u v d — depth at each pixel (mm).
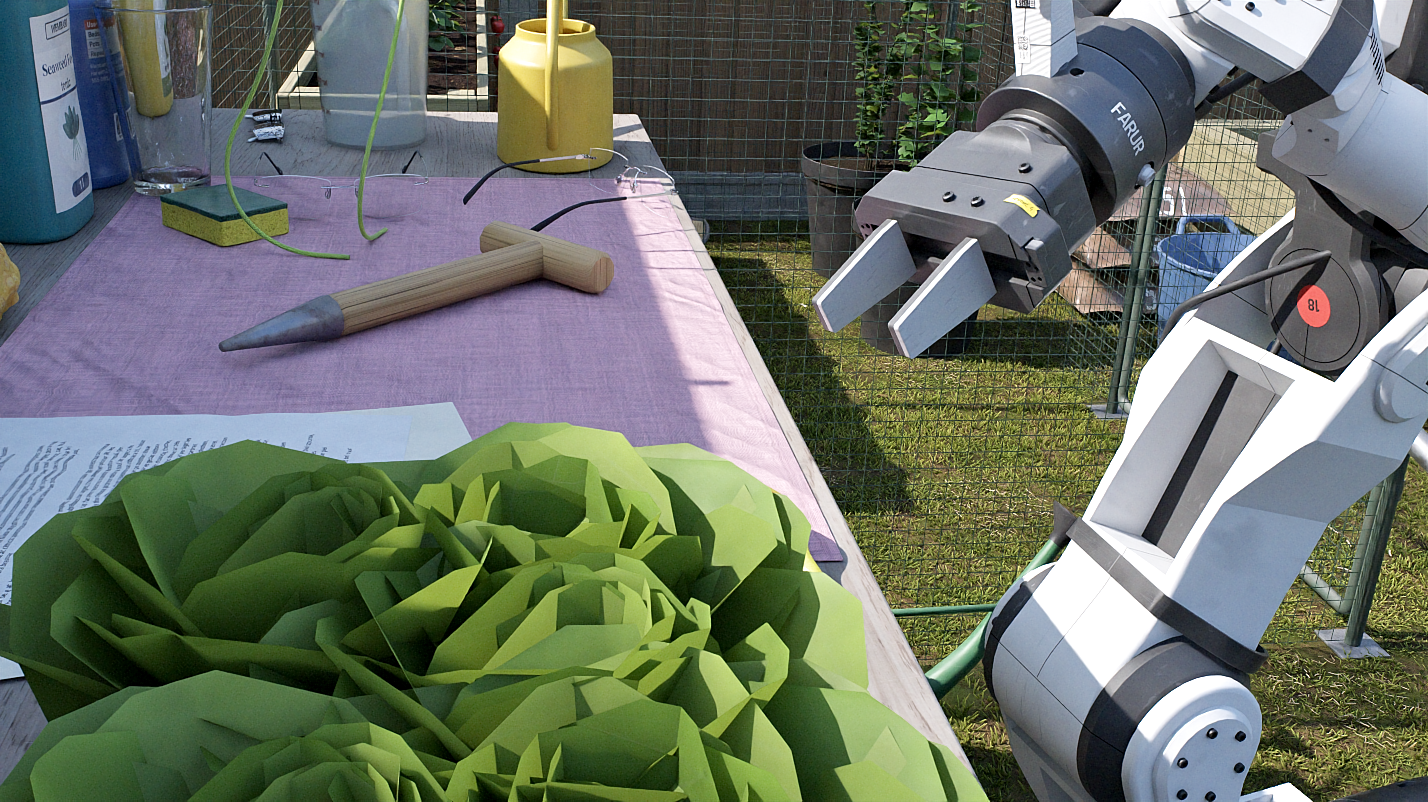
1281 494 946
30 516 630
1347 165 737
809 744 311
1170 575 953
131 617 355
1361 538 2158
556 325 898
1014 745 1140
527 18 3818
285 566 336
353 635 329
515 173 1263
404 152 1318
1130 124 686
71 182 1018
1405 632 2241
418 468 425
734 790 278
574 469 397
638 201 1189
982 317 3576
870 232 736
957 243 679
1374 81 717
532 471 400
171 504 392
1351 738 1970
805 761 310
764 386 820
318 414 745
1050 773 1092
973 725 1943
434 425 743
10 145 976
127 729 293
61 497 648
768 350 3288
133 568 369
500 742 287
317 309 833
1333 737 1969
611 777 287
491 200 1171
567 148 1258
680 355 858
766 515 402
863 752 307
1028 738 1121
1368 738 1969
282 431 723
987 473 2711
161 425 725
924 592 2281
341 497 378
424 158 1300
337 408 760
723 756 281
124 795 286
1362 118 722
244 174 1217
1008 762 1878
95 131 1132
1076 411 3010
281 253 1011
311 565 336
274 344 818
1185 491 1030
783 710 314
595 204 1174
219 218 1007
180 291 926
